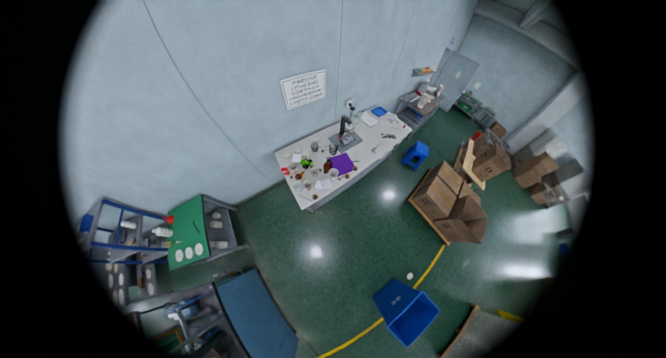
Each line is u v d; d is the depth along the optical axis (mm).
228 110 703
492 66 1933
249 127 906
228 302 376
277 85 813
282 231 1408
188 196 859
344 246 1301
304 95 1011
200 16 262
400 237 1314
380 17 767
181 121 508
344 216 1571
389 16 789
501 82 1863
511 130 1983
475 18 1552
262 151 1178
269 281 941
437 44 1623
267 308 589
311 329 545
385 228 1424
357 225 1482
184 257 486
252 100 774
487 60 2000
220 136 780
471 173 1368
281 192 1782
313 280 1004
